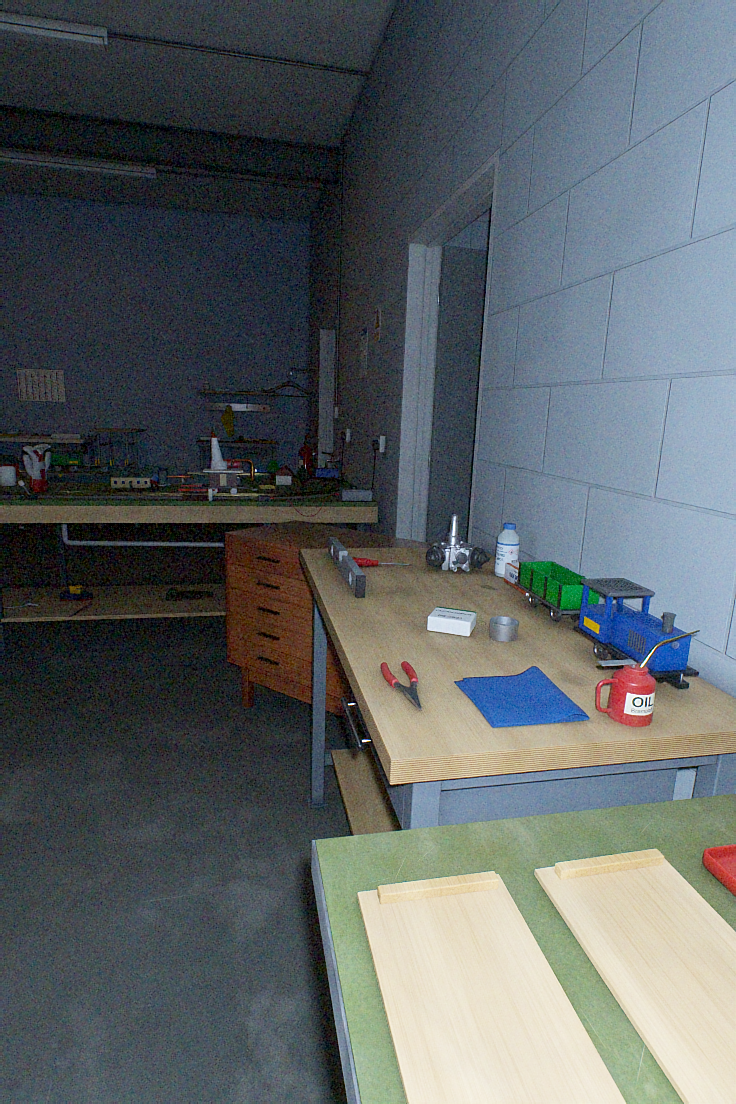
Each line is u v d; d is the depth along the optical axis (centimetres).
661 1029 41.7
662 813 65.7
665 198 112.3
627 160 123.1
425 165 254.3
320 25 316.5
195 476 411.0
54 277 612.0
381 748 80.7
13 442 637.6
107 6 307.6
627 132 123.0
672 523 111.5
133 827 187.9
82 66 363.7
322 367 592.4
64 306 619.5
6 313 610.5
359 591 140.5
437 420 295.7
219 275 642.2
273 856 177.9
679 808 66.6
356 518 324.7
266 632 251.3
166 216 620.1
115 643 330.5
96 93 395.0
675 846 60.6
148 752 228.5
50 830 185.2
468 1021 41.7
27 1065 119.7
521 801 90.2
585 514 139.5
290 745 236.8
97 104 409.5
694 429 105.8
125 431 599.9
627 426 124.1
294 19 312.4
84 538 579.8
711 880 56.3
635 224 120.9
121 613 318.2
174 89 386.3
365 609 132.7
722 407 99.6
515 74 171.8
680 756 84.9
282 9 304.9
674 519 110.9
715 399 101.1
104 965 141.5
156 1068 120.0
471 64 203.6
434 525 307.6
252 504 311.9
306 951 147.1
